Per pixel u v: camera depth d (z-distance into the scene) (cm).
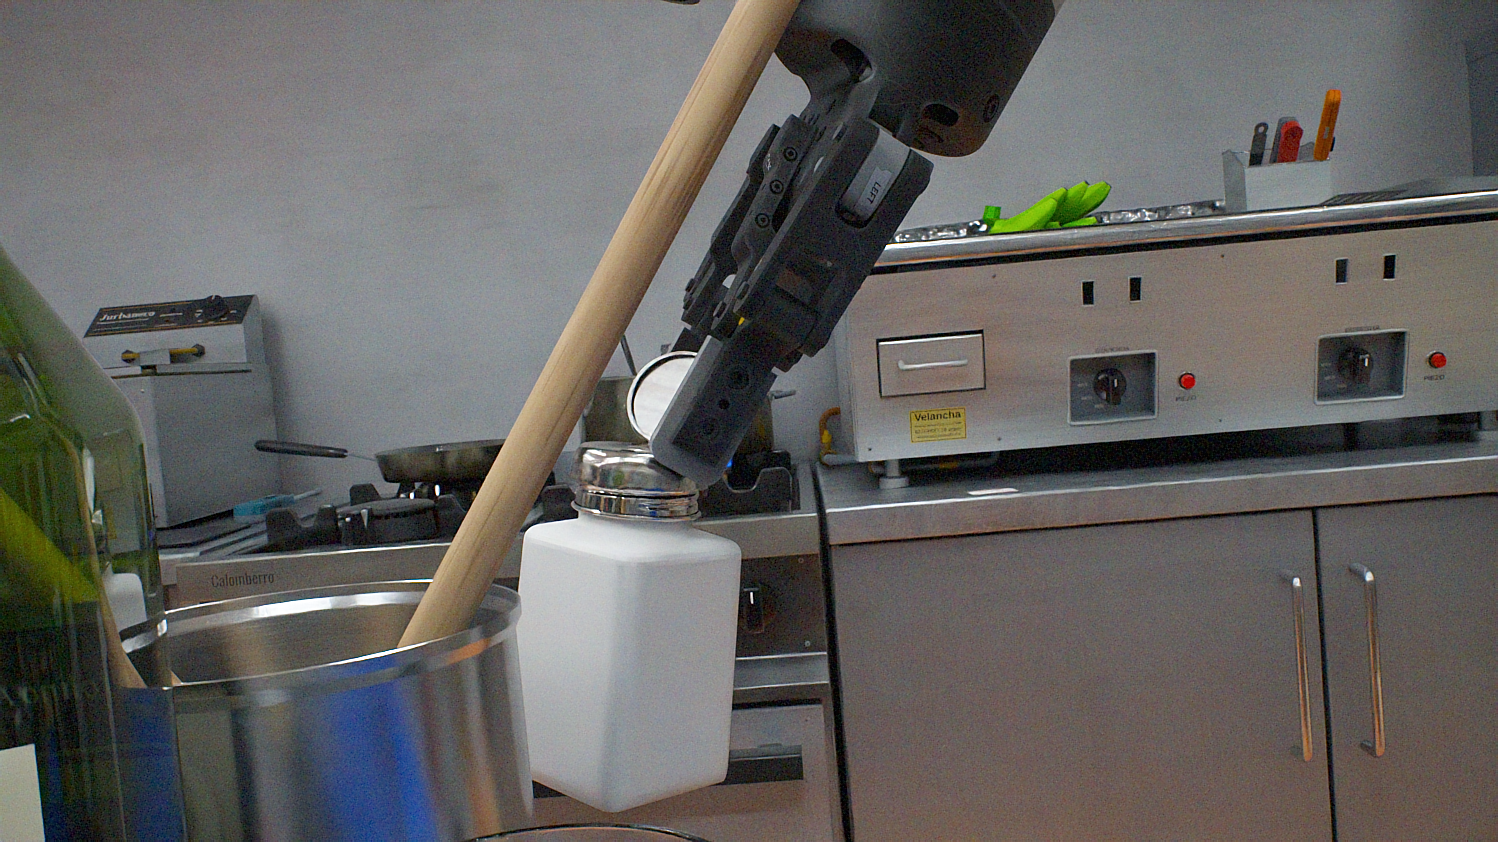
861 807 163.0
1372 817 160.6
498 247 242.7
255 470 230.2
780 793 161.6
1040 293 166.1
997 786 162.2
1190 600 160.0
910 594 161.3
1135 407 173.1
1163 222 163.3
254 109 243.1
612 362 243.0
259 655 35.3
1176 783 161.3
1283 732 160.4
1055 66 236.9
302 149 243.2
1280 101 235.7
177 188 244.5
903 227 239.6
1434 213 161.9
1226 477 157.9
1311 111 235.6
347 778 26.0
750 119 239.6
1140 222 163.6
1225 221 162.9
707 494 178.1
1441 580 158.7
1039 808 162.1
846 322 173.6
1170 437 217.0
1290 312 166.2
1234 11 235.2
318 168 243.2
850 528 159.9
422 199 242.8
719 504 178.0
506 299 243.2
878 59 35.4
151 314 236.5
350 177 243.1
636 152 240.8
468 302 243.5
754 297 33.5
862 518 159.7
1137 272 165.1
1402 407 169.6
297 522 180.5
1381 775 160.2
